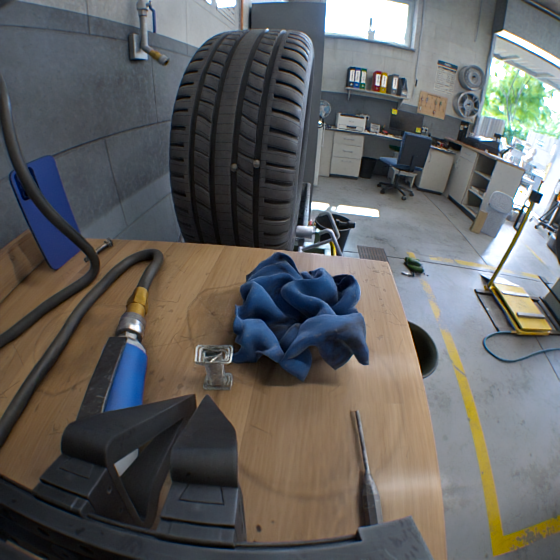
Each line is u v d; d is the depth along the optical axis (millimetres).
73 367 182
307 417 169
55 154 324
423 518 105
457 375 1065
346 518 112
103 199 491
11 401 130
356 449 149
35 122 257
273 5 1014
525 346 1167
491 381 1013
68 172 368
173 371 193
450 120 2997
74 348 198
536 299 1497
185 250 334
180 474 53
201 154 318
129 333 190
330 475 136
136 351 173
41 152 291
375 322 243
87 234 459
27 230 278
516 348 1162
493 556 403
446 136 3187
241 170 329
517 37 1617
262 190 341
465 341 1233
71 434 54
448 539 505
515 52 2023
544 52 1588
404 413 168
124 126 494
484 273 1782
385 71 2746
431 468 132
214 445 63
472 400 947
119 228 570
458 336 1264
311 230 870
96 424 63
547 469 590
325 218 1845
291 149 317
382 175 3873
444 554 83
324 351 166
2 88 110
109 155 474
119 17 320
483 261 1934
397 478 130
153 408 92
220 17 768
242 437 156
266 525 110
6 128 126
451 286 1626
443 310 1433
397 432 157
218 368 167
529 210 1110
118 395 137
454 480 679
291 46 283
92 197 454
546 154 5041
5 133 127
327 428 162
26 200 218
